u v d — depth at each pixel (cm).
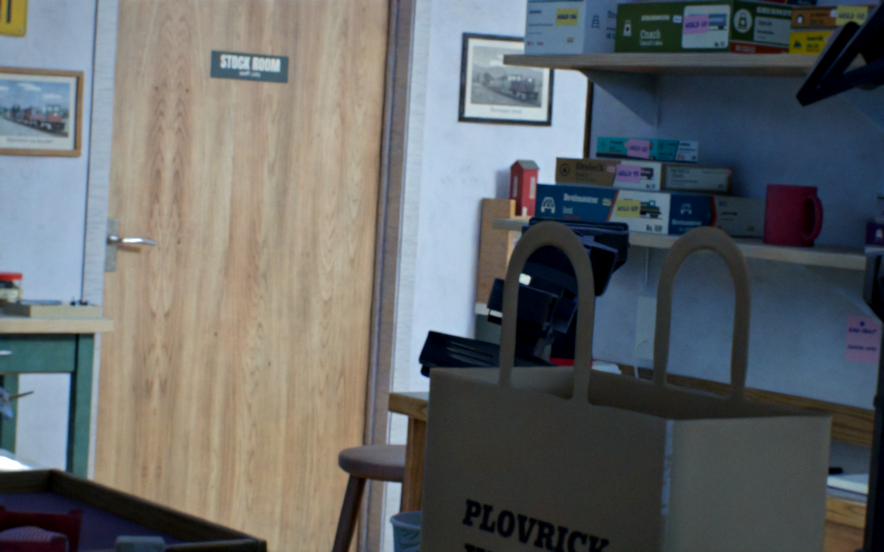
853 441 352.4
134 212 616.0
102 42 593.5
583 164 379.5
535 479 142.6
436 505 151.9
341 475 663.2
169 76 619.0
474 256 672.3
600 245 184.0
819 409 358.9
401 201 655.1
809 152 365.7
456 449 150.0
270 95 638.5
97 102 594.1
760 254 336.0
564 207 379.6
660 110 397.5
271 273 643.4
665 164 363.9
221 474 639.0
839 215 359.7
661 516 132.0
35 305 534.2
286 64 640.4
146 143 616.4
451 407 150.7
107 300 613.3
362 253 661.3
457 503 149.8
